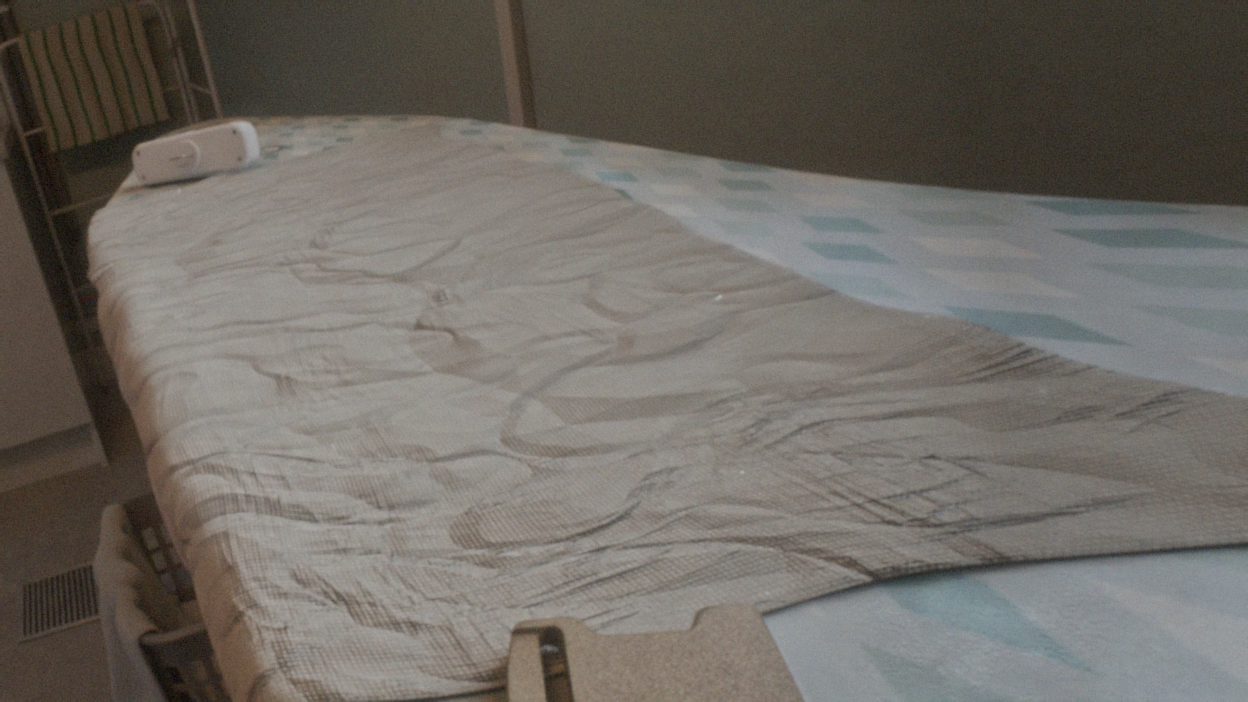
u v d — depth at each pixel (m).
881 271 0.259
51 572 1.741
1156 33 0.333
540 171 0.466
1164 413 0.172
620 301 0.293
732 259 0.295
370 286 0.379
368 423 0.268
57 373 1.978
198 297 0.433
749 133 0.525
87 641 1.501
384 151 0.632
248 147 0.682
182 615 1.379
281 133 0.848
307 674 0.174
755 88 0.509
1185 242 0.231
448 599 0.184
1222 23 0.319
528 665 0.153
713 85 0.543
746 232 0.318
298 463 0.257
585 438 0.224
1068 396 0.183
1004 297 0.227
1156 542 0.145
